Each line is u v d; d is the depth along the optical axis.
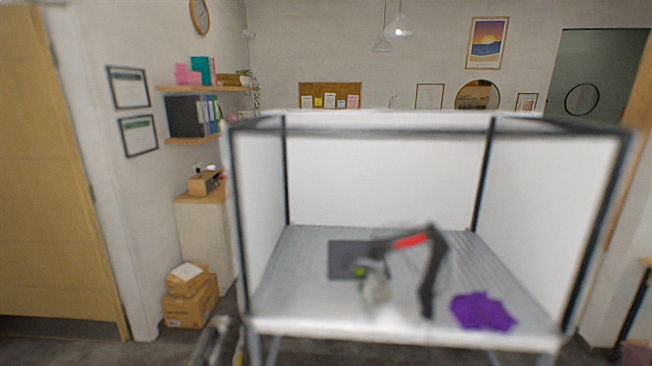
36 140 1.586
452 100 3.959
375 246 1.151
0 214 1.760
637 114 1.771
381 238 1.191
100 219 1.912
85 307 1.952
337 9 3.711
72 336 2.048
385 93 3.994
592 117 5.110
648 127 1.705
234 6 3.399
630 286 1.773
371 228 2.091
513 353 1.961
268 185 1.627
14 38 1.420
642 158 1.639
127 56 1.758
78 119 1.555
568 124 1.170
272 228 1.744
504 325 1.212
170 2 2.171
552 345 1.158
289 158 1.993
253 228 1.380
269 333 2.119
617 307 1.827
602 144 1.038
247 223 1.293
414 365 1.875
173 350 1.980
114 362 1.893
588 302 2.088
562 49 4.810
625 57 4.780
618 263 1.766
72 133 1.592
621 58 4.789
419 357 1.931
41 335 2.067
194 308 2.101
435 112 1.416
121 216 1.739
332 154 1.959
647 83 1.716
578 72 4.901
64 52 1.447
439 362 1.896
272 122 1.677
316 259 1.707
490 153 1.844
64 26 1.408
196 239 2.329
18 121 1.558
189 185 2.255
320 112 1.461
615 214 1.898
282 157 1.964
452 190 1.972
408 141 1.890
